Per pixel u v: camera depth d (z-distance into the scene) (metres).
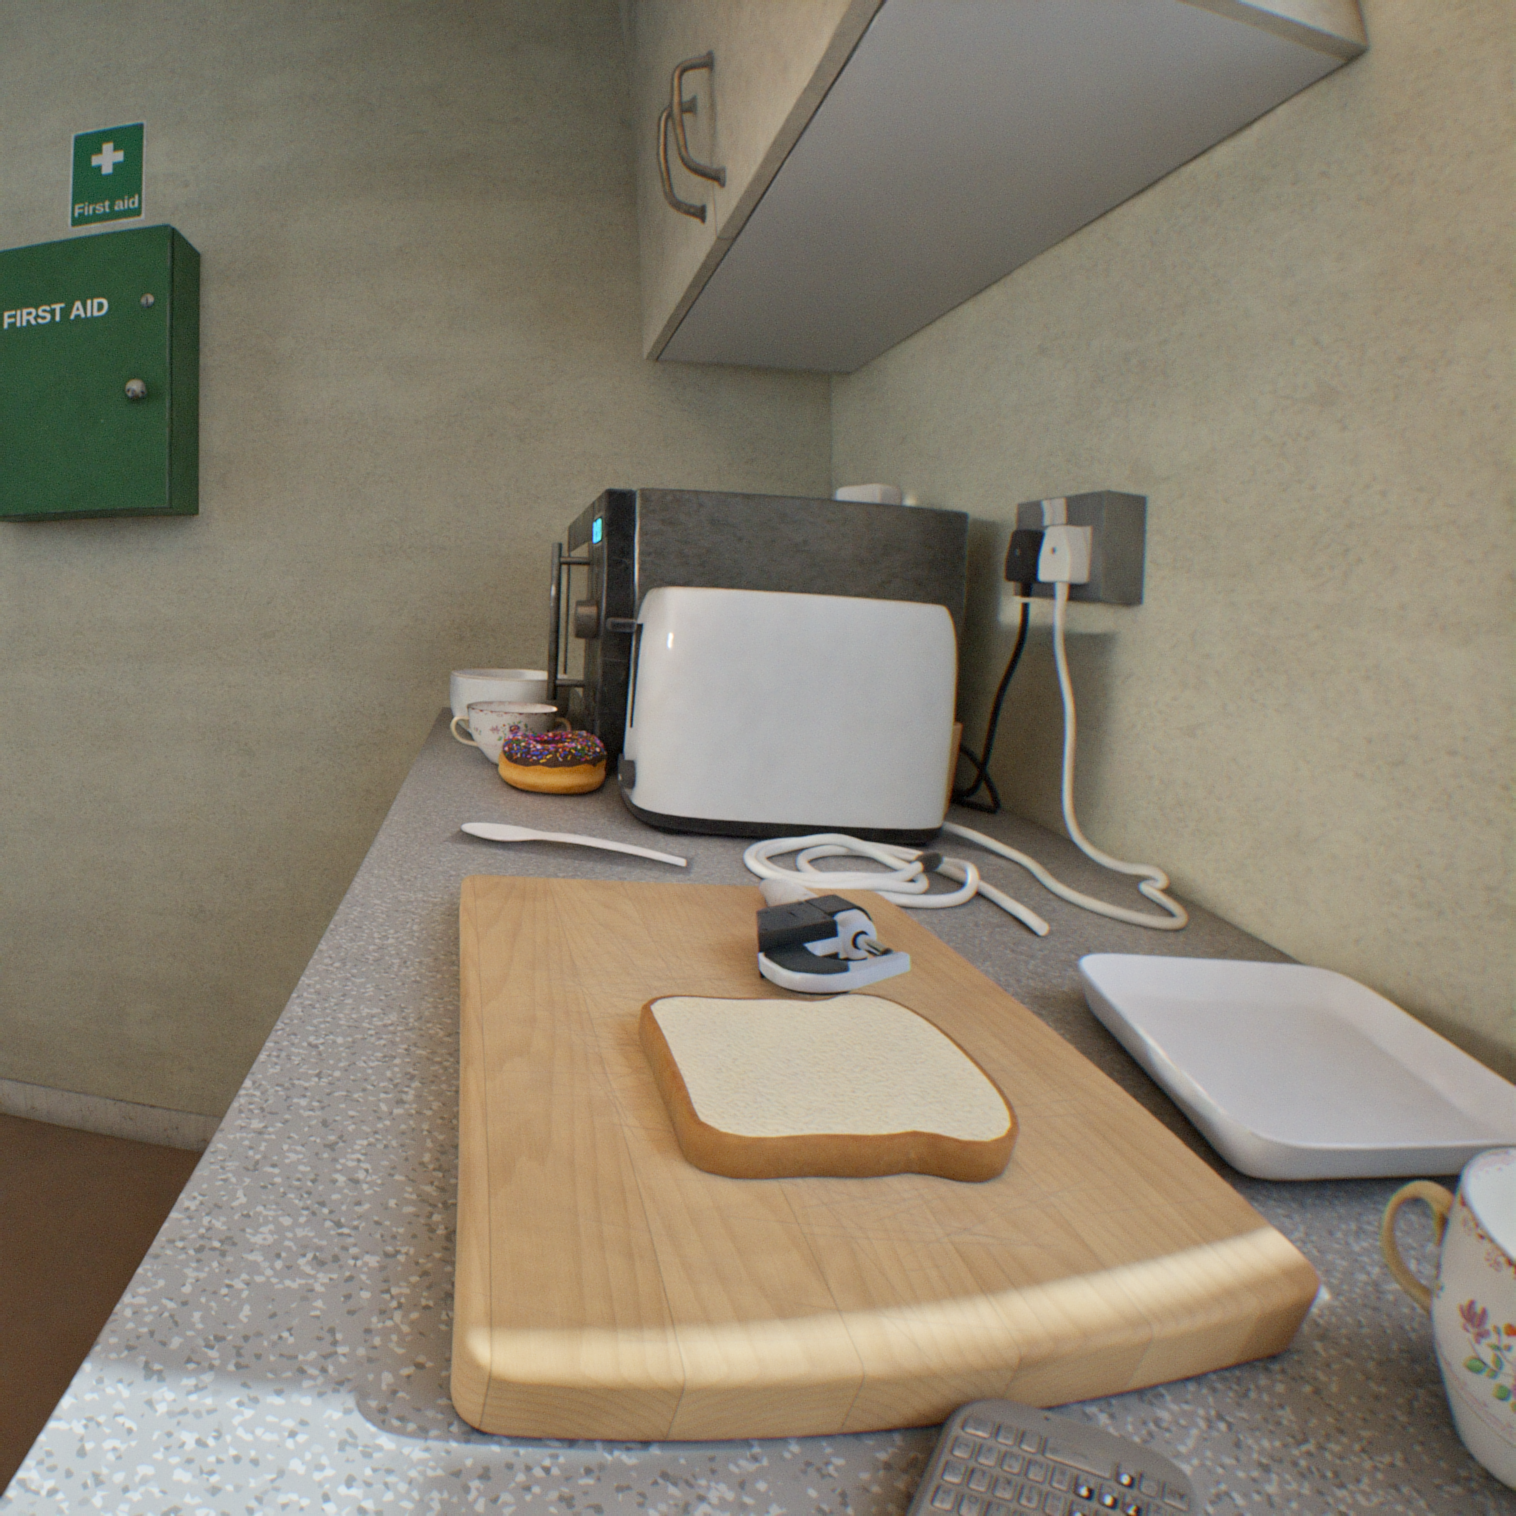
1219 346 0.386
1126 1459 0.107
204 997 1.681
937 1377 0.143
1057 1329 0.141
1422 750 0.244
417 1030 0.368
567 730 0.949
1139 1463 0.105
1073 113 0.375
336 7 1.277
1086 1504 0.102
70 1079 1.801
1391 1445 0.080
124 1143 1.765
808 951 0.331
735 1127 0.226
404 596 1.452
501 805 0.767
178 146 1.398
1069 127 0.392
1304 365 0.308
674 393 1.278
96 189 1.448
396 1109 0.308
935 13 0.334
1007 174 0.483
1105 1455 0.111
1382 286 0.230
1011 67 0.356
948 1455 0.126
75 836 1.689
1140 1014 0.300
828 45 0.399
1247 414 0.371
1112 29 0.281
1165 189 0.401
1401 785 0.260
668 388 1.279
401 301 1.361
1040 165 0.453
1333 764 0.316
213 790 1.600
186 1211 0.252
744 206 0.657
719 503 0.802
